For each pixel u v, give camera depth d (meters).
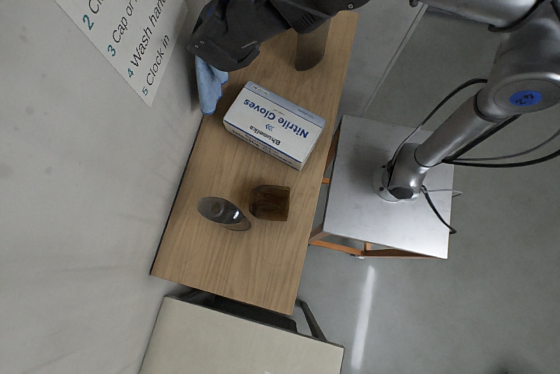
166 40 0.493
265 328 0.744
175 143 0.622
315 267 1.488
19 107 0.277
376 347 1.394
